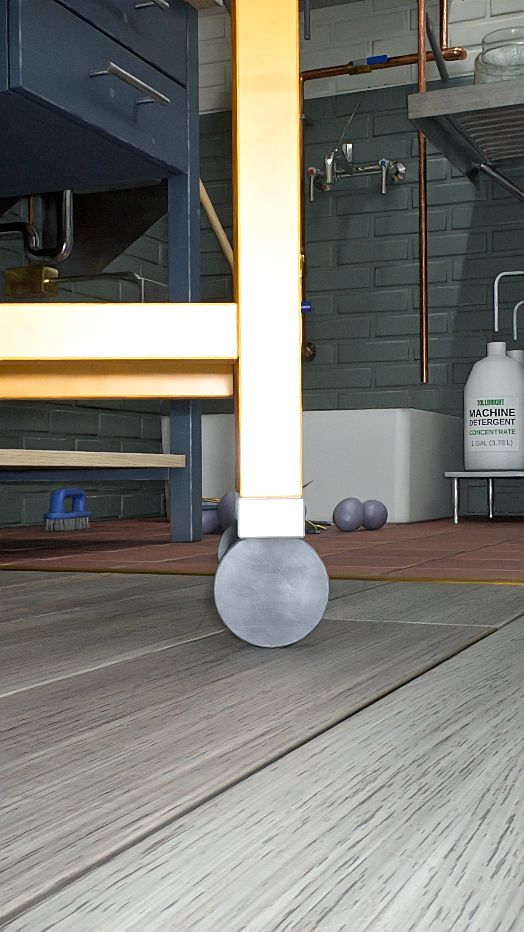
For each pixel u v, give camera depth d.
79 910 0.279
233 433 2.652
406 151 3.137
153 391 1.015
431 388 3.105
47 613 0.894
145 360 0.702
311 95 3.245
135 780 0.397
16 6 1.456
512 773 0.403
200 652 0.685
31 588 1.099
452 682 0.581
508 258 3.025
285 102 0.697
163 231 3.205
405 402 3.128
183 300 1.877
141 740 0.457
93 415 2.857
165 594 1.029
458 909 0.277
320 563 0.700
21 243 2.591
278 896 0.287
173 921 0.272
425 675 0.602
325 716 0.501
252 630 0.698
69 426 2.757
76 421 2.786
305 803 0.368
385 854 0.318
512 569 1.278
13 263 2.559
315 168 3.119
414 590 1.050
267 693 0.554
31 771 0.411
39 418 2.642
